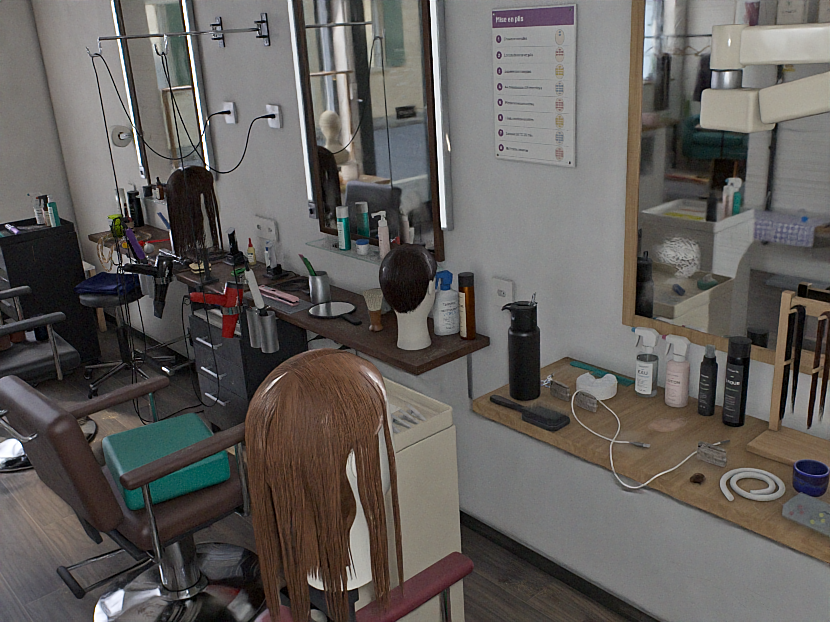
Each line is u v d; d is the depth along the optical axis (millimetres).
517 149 2372
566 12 2120
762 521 1632
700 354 2105
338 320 2924
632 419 2058
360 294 3190
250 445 1034
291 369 1040
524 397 2182
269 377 1056
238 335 3703
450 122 2561
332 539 1047
